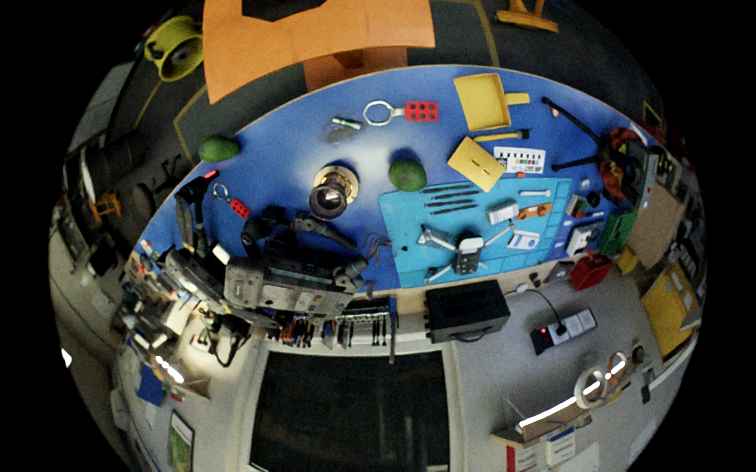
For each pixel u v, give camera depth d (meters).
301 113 0.271
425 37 0.143
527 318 0.585
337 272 0.403
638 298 0.307
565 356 0.409
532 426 0.188
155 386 0.450
